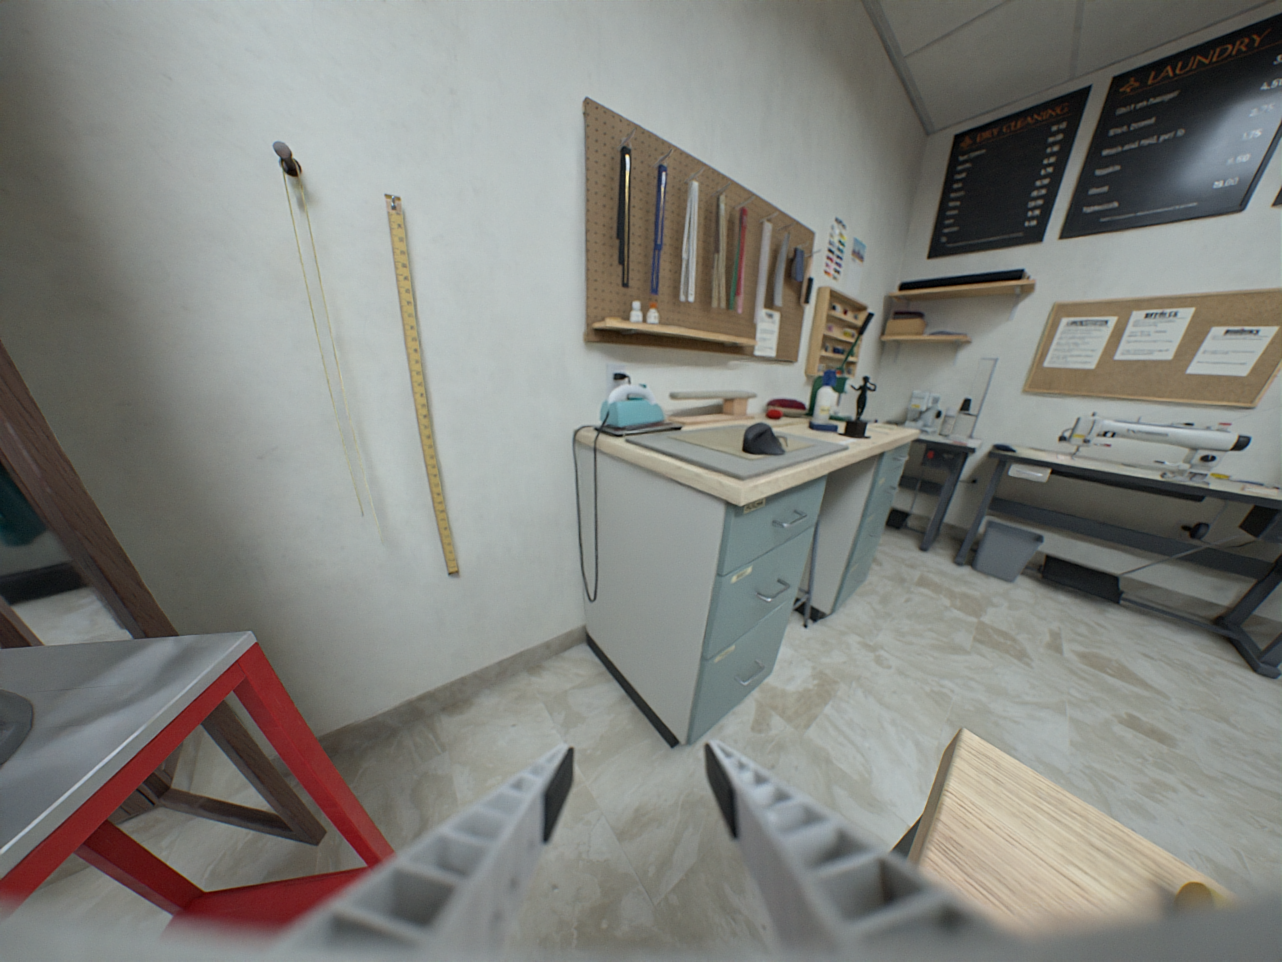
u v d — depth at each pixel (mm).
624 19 714
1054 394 1691
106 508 479
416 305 677
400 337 678
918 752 880
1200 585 1373
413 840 679
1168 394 1362
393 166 575
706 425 1125
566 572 1164
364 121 529
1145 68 1211
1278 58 988
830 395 1309
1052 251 1579
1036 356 1710
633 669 1014
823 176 1358
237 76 427
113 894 536
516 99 651
